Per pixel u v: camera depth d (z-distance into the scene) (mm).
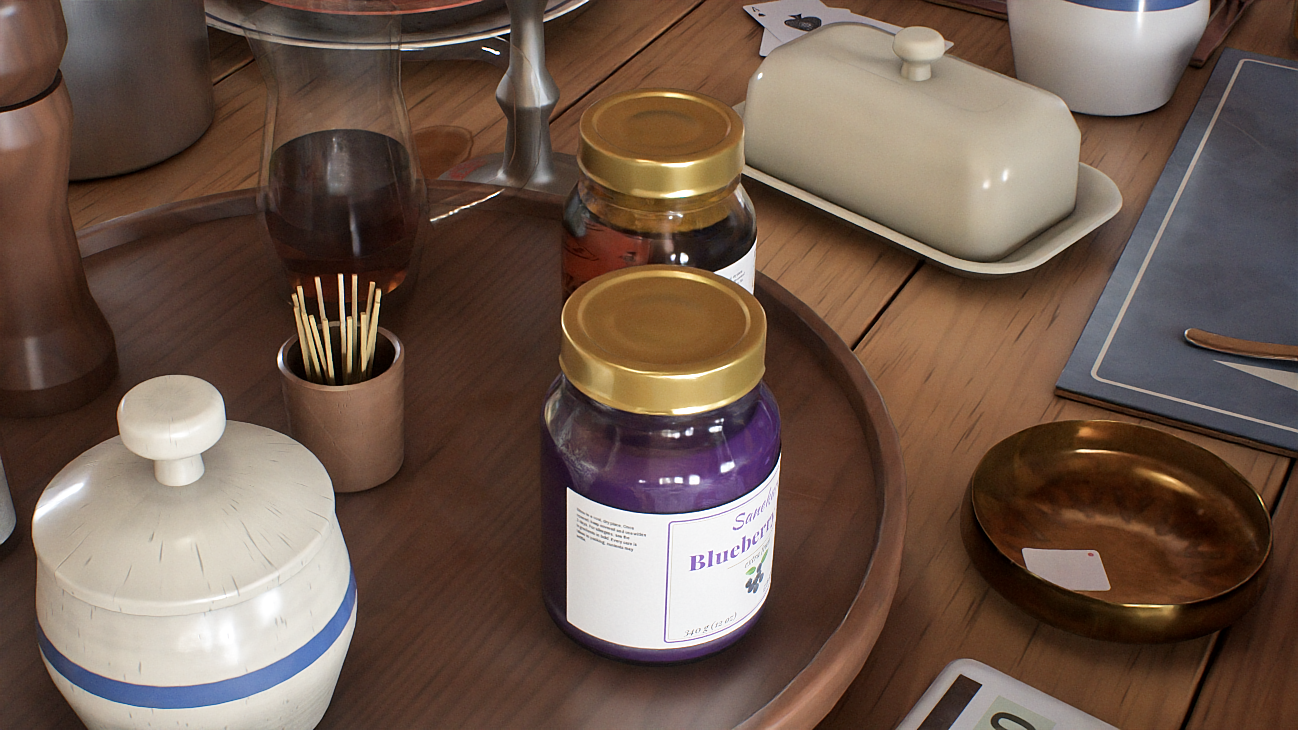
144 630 505
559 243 797
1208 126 967
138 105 891
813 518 652
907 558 692
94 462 536
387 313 750
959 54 1042
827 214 882
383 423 645
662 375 533
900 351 802
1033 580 645
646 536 556
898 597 675
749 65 1024
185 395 514
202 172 914
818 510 656
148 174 911
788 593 620
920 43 861
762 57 1033
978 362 797
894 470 662
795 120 886
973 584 681
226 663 513
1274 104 989
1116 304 826
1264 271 852
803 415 701
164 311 748
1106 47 949
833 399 710
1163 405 765
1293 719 629
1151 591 678
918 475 733
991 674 616
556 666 590
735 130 668
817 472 673
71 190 897
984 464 704
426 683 582
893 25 1070
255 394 704
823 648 588
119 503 517
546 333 741
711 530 559
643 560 561
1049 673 645
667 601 570
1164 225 883
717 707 577
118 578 503
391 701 576
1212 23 1071
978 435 755
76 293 684
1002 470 717
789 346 738
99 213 880
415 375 716
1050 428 717
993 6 1082
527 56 844
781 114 890
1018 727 597
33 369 680
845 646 589
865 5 1093
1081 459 727
